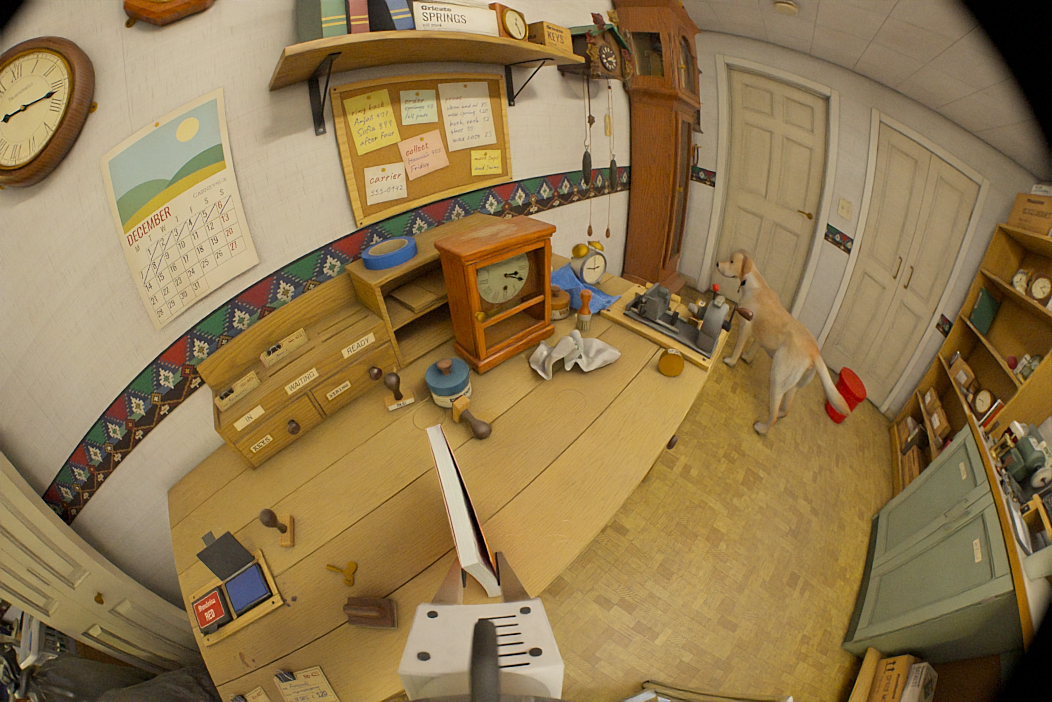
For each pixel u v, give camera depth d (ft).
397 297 2.252
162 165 0.716
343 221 1.898
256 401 1.550
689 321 2.290
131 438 1.155
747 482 3.580
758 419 4.326
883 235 2.094
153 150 0.601
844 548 2.062
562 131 2.711
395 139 1.749
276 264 1.704
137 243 0.826
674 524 3.431
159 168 0.710
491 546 1.354
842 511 2.526
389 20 0.786
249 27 0.493
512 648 0.350
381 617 1.016
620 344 2.279
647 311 2.281
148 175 0.669
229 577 1.076
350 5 0.584
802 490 3.148
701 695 1.003
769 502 3.234
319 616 1.059
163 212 0.892
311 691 0.720
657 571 3.028
